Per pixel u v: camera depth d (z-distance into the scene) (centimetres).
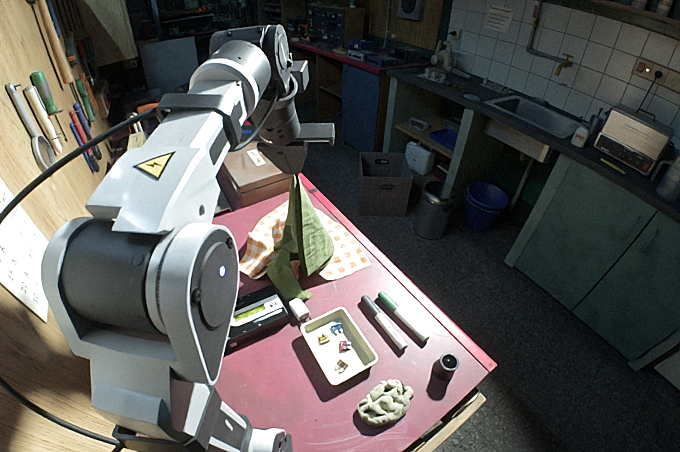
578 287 138.6
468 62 206.2
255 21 405.8
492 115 147.2
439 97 237.0
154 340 13.5
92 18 102.9
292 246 60.4
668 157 120.4
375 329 55.5
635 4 99.4
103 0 101.4
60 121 56.1
